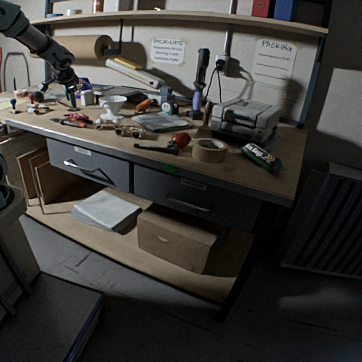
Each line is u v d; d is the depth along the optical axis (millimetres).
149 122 1036
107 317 1149
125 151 838
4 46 1879
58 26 1560
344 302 1281
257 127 909
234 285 986
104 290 1295
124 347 1013
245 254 1367
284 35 1082
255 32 1131
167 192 857
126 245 1356
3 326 852
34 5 1543
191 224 1198
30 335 850
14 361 722
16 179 1608
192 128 1073
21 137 1538
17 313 929
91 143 884
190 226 1187
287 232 1415
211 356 1006
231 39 1198
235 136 902
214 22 1183
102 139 902
